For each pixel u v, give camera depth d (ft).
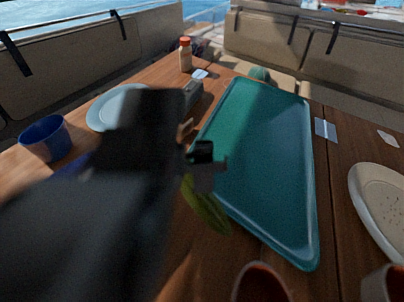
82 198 0.221
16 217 0.197
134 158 0.362
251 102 1.871
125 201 0.219
